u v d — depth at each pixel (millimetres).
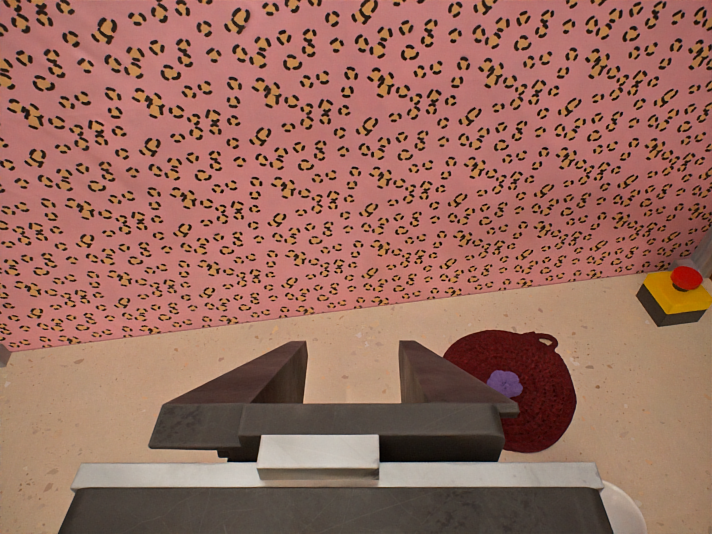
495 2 479
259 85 505
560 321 765
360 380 700
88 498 88
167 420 100
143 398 689
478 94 548
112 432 654
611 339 739
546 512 86
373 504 87
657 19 514
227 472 92
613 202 700
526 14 491
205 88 499
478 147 599
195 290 709
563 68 539
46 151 524
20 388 705
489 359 710
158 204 593
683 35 531
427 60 511
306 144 562
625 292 803
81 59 463
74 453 635
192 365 725
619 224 736
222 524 85
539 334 739
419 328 763
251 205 614
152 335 766
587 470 92
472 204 665
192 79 491
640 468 604
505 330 746
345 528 84
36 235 600
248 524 85
